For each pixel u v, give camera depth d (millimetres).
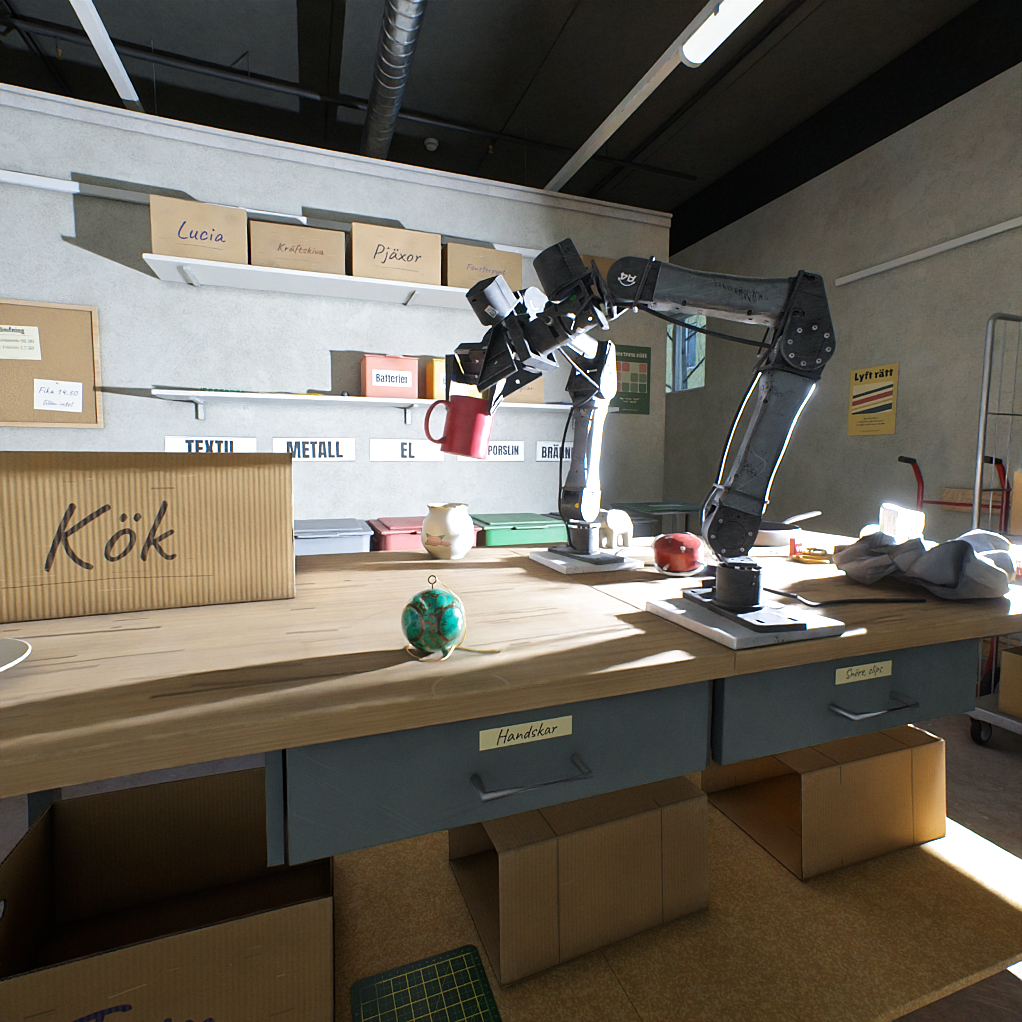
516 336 794
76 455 763
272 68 3287
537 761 604
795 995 904
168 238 2245
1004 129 2740
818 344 688
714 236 4608
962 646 840
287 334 2692
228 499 839
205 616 785
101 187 2375
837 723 760
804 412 3816
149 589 808
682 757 672
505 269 2761
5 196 2292
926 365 3068
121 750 441
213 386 2598
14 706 504
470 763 577
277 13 2891
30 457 744
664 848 1022
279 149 2608
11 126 2284
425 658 628
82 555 775
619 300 773
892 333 3239
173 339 2528
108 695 525
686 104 3573
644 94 2538
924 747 1254
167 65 3032
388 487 2915
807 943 997
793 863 1183
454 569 1130
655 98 3538
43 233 2341
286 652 643
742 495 732
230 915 1038
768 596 918
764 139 3990
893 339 3234
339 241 2471
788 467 3953
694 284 732
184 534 820
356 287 2596
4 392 2324
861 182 3405
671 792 1062
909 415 3157
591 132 3905
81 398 2414
